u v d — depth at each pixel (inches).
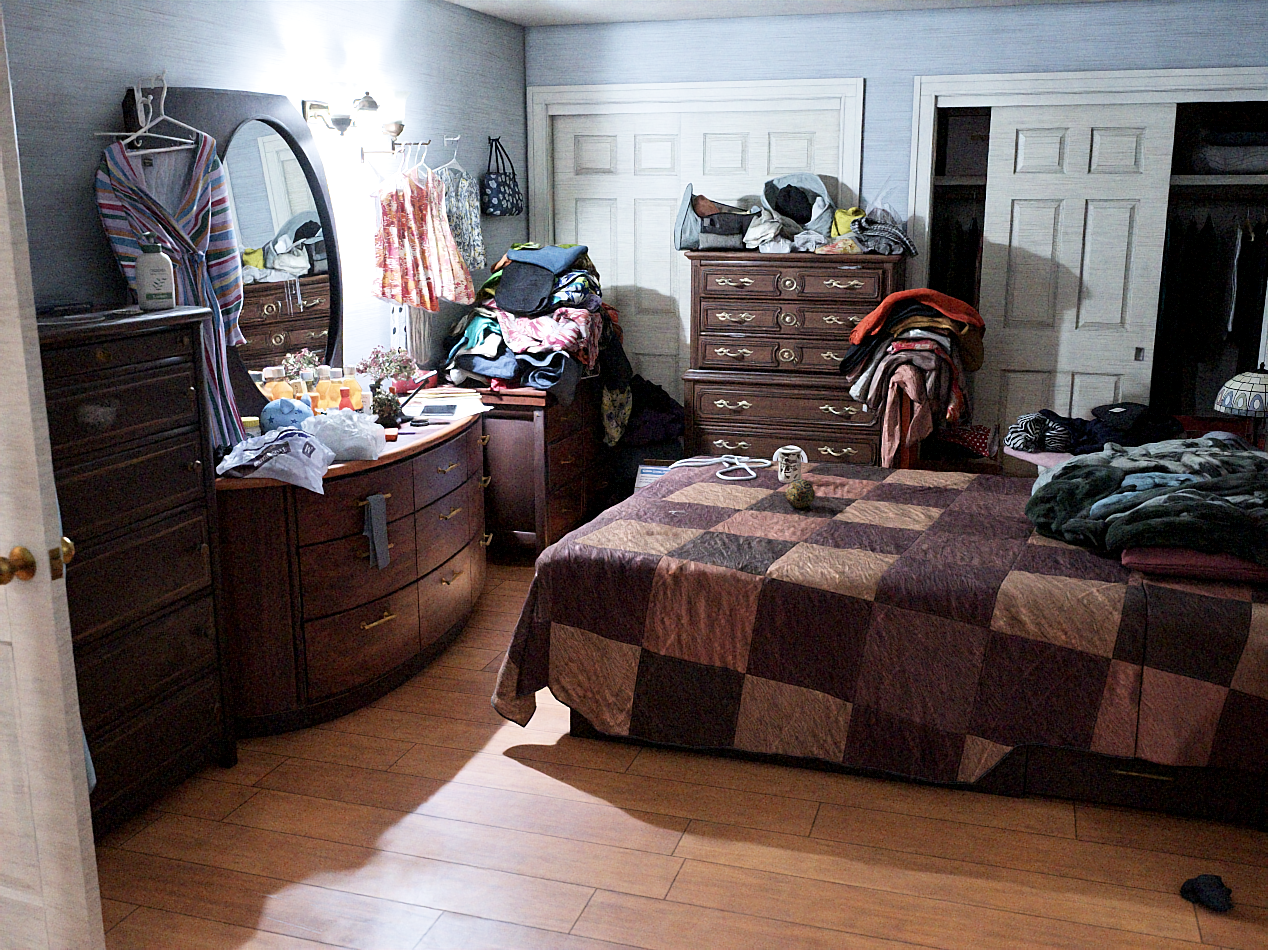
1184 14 208.71
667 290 249.21
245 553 139.56
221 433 142.48
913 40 222.54
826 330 218.26
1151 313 221.09
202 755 133.21
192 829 124.82
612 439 232.63
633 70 239.01
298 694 145.49
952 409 196.08
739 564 136.08
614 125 245.12
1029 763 130.08
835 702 133.12
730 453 227.83
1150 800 127.06
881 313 196.66
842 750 133.80
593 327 215.29
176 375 124.60
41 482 85.07
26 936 95.52
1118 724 124.20
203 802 130.35
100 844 121.94
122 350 116.97
